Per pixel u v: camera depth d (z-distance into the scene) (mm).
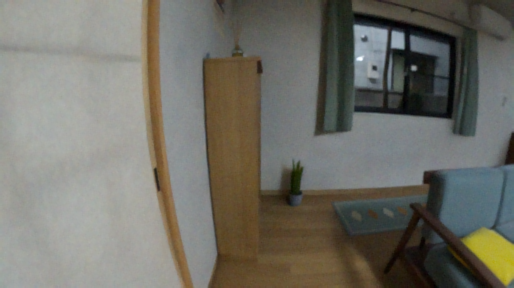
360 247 1386
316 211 1930
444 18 1502
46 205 230
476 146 1955
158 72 567
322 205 2030
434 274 706
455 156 2023
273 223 1775
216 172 1153
